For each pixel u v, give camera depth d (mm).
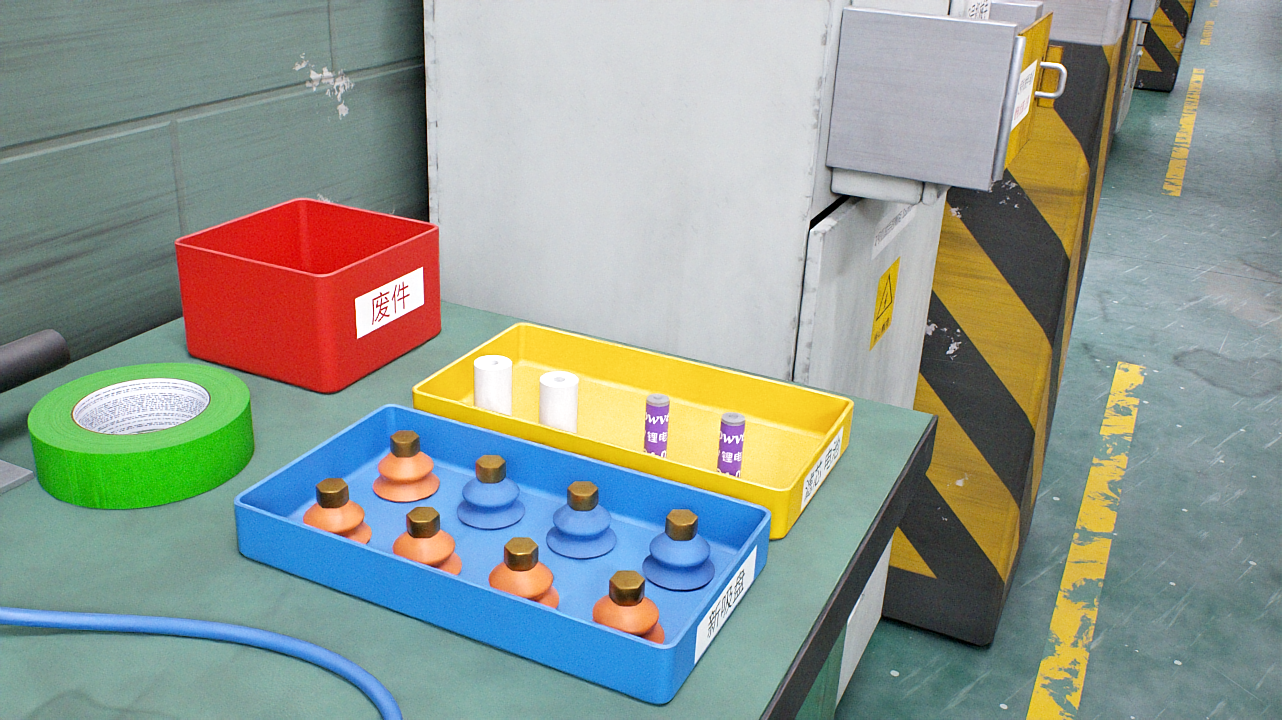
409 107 1200
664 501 663
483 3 1105
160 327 913
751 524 642
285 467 652
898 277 1394
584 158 1116
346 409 798
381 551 580
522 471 701
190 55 925
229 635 561
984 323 1752
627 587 557
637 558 642
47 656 549
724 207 1070
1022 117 1068
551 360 863
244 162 1004
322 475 684
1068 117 1598
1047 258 1677
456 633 579
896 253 1353
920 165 1015
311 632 575
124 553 629
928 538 1920
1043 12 1566
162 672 543
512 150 1148
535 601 588
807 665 592
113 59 860
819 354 1122
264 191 1034
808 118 1005
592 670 544
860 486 733
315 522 628
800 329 1083
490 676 550
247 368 839
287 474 654
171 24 902
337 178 1121
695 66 1034
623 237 1128
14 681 533
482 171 1173
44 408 701
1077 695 1864
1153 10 1641
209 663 550
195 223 968
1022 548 2197
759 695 547
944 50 973
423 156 1241
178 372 755
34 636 562
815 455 695
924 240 1498
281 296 799
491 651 567
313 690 536
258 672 546
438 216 1217
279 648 555
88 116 851
